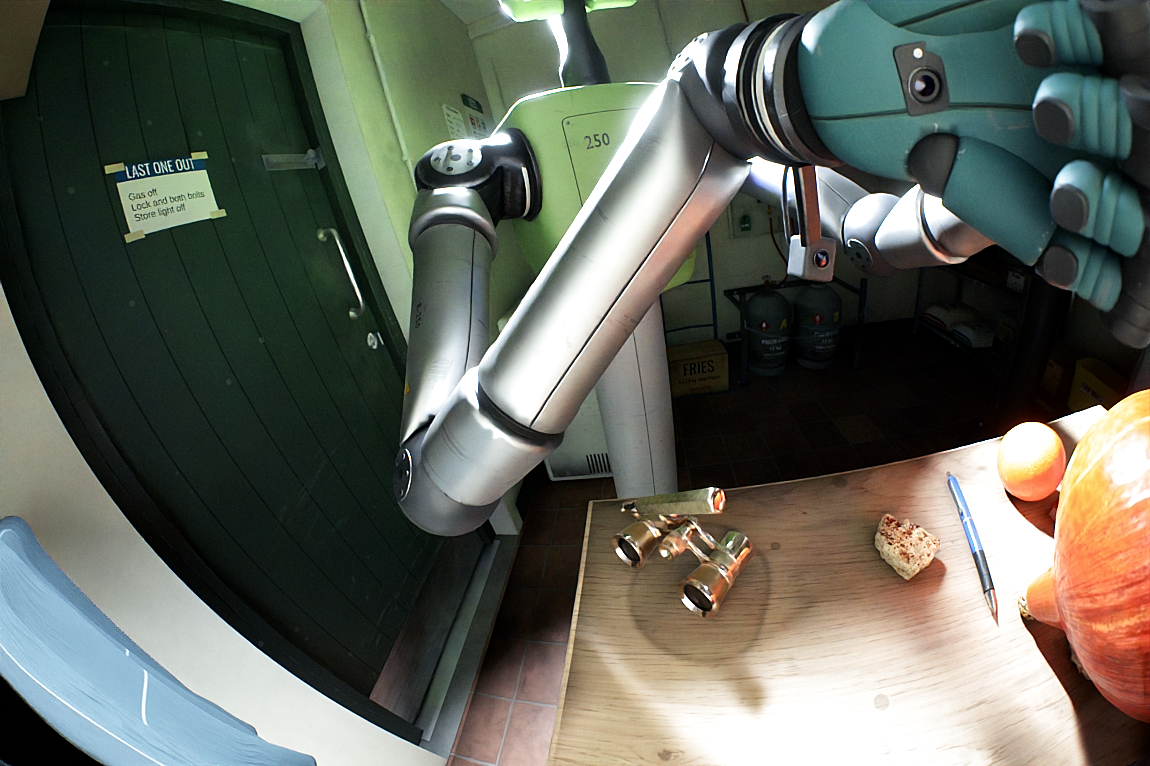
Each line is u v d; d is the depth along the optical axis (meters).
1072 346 0.695
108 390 0.345
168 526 0.397
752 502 0.276
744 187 0.443
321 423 0.807
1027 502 0.140
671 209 0.153
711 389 2.010
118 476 0.330
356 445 0.912
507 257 1.818
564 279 0.178
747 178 0.424
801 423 1.567
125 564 0.263
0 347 0.133
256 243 0.648
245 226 0.617
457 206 0.339
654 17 1.387
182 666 0.291
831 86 0.070
